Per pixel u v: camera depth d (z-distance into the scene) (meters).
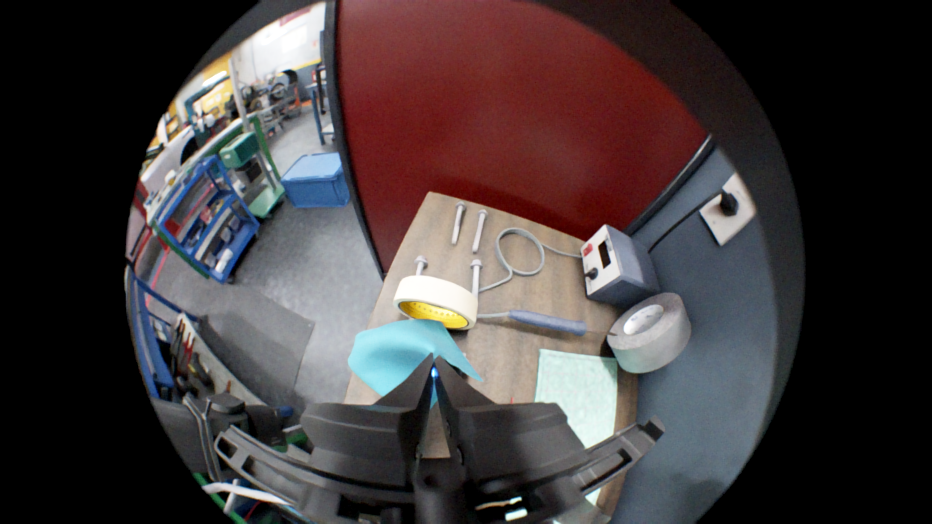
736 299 0.095
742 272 0.087
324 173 1.101
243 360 0.637
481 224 0.336
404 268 0.279
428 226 0.326
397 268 0.277
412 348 0.130
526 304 0.288
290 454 0.392
